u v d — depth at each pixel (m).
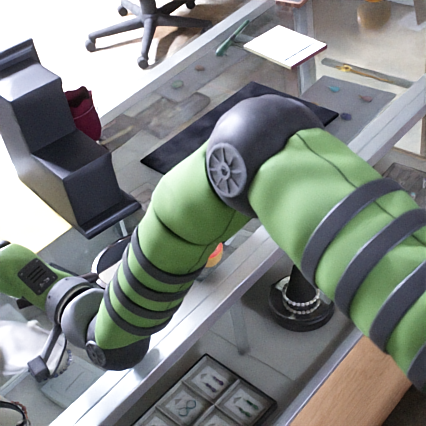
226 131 0.580
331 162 0.544
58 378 1.491
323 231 0.524
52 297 0.897
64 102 1.151
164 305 0.768
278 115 0.571
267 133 0.564
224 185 0.588
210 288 1.058
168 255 0.704
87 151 1.138
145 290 0.745
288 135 0.565
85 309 0.887
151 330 0.802
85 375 1.487
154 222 0.695
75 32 3.817
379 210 0.517
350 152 0.566
